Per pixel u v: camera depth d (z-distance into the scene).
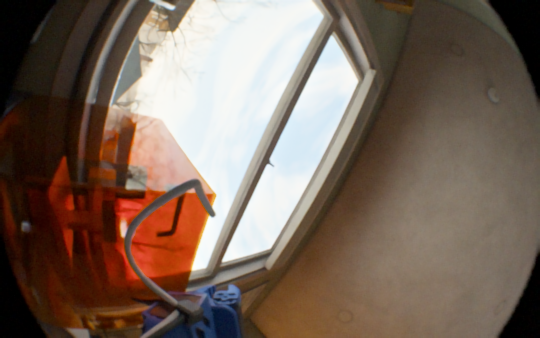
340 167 1.001
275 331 1.539
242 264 1.051
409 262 0.929
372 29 0.630
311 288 1.380
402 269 0.951
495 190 0.536
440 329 0.582
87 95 0.160
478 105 0.621
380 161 1.159
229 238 0.764
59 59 0.097
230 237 0.766
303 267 1.458
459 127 0.759
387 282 1.001
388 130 1.127
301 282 1.448
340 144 0.887
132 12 0.174
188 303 0.068
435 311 0.680
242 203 0.706
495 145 0.538
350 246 1.234
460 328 0.443
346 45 0.685
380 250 1.085
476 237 0.609
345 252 1.252
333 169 0.940
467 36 0.528
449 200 0.802
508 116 0.402
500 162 0.507
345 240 1.266
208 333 0.077
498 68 0.366
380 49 0.775
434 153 0.898
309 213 1.020
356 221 1.233
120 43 0.199
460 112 0.743
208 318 0.086
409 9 0.450
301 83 0.591
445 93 0.813
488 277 0.434
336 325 1.166
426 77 0.905
